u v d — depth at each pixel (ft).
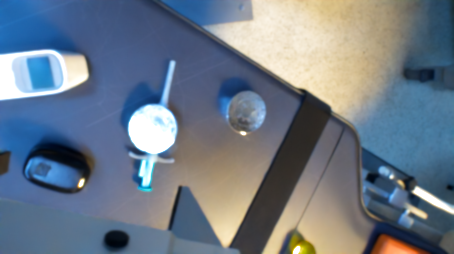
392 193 2.149
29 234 0.259
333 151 1.565
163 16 1.192
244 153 1.393
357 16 5.038
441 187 6.384
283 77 4.735
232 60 1.313
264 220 1.476
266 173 1.450
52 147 1.071
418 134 5.924
